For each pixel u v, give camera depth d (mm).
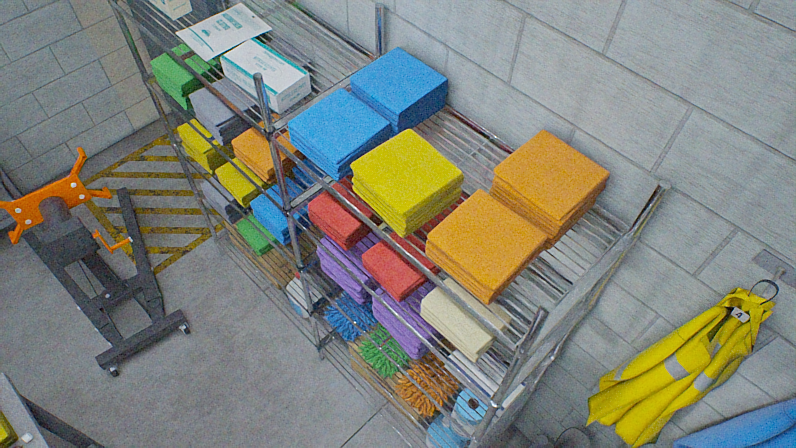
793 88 940
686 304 1412
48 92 3239
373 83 1519
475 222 1278
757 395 1416
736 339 1249
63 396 2810
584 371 1961
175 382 2852
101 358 2767
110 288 2886
